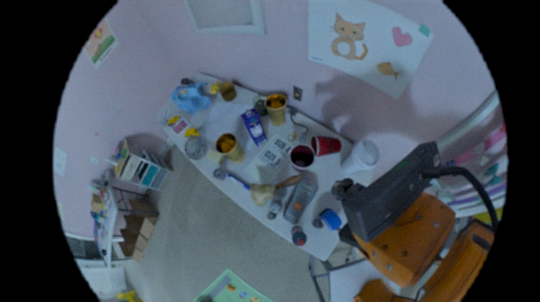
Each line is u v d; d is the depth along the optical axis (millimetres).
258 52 403
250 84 619
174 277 953
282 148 518
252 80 580
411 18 67
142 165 1045
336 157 498
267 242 1126
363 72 265
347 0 121
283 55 367
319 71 352
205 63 636
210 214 1224
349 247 1059
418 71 153
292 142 526
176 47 584
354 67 270
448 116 151
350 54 245
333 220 367
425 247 51
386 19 110
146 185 1068
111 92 451
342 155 500
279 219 439
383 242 85
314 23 216
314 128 542
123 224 985
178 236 1141
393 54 170
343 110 430
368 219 72
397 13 80
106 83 348
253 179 487
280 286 969
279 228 430
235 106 600
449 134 170
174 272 979
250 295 929
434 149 77
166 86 1016
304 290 940
